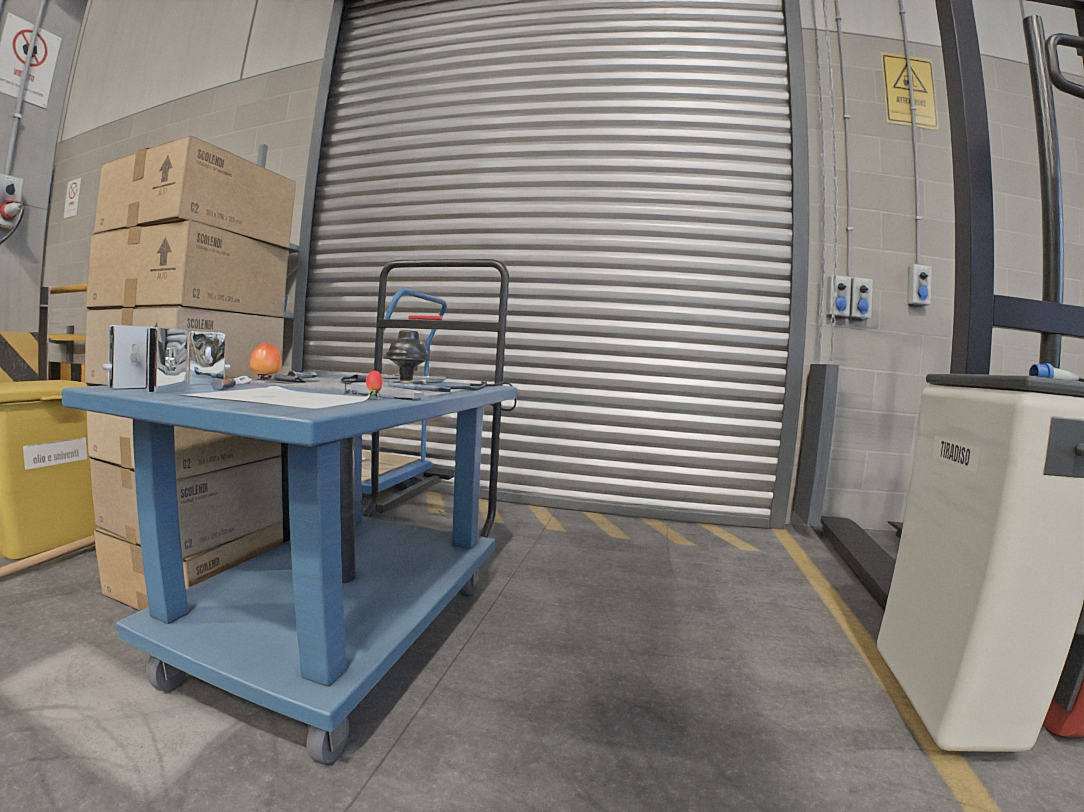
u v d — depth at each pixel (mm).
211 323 1112
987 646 681
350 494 1143
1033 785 614
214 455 1158
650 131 2339
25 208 1438
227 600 973
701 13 2242
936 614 844
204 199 1039
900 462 2222
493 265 1596
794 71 2093
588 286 2464
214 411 621
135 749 675
